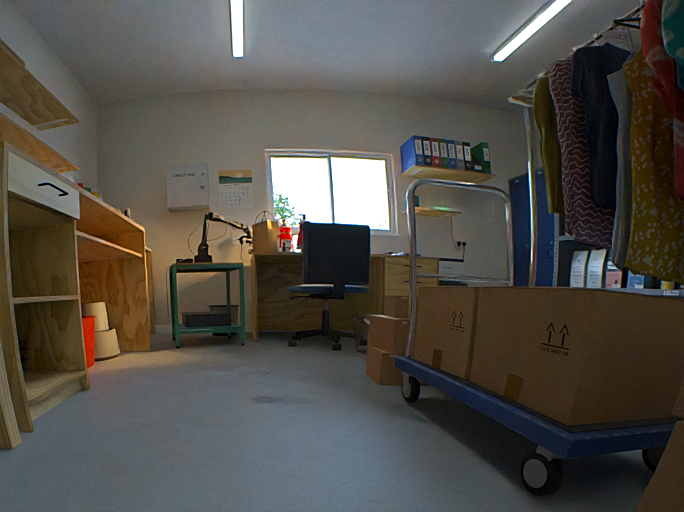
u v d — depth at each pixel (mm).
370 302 2572
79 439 866
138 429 932
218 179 2821
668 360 359
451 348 804
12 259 1234
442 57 1699
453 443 727
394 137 2493
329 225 1849
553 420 449
